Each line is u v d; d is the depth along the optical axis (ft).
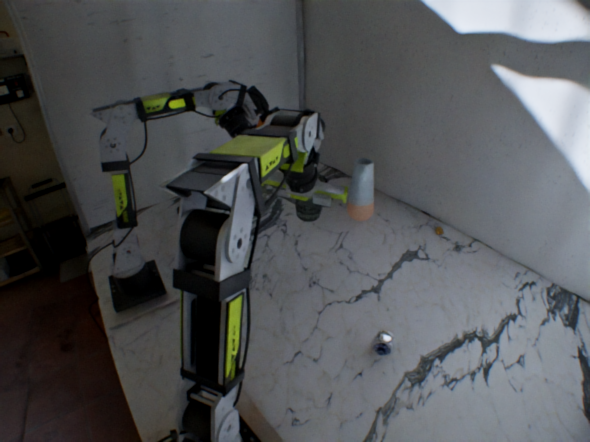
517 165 2.414
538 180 2.277
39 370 4.440
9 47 4.698
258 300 2.508
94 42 2.697
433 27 2.572
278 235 3.249
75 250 7.202
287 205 3.748
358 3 3.124
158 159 3.688
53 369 4.494
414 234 3.159
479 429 1.475
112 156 1.959
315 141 1.897
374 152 3.833
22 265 6.511
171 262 2.936
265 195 3.976
